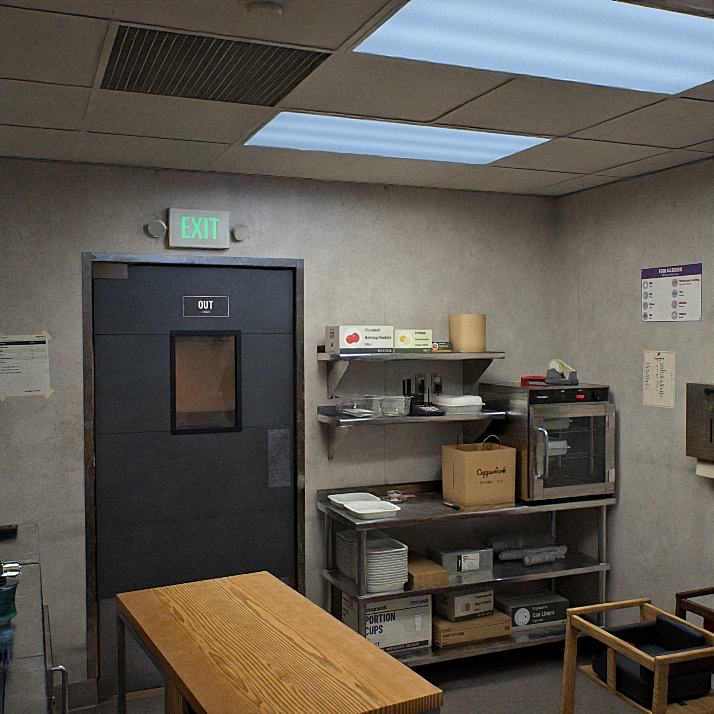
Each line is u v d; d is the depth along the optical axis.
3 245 3.679
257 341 4.171
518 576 4.127
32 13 1.998
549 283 4.792
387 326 4.111
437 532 4.557
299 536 4.246
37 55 2.312
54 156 3.641
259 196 4.119
